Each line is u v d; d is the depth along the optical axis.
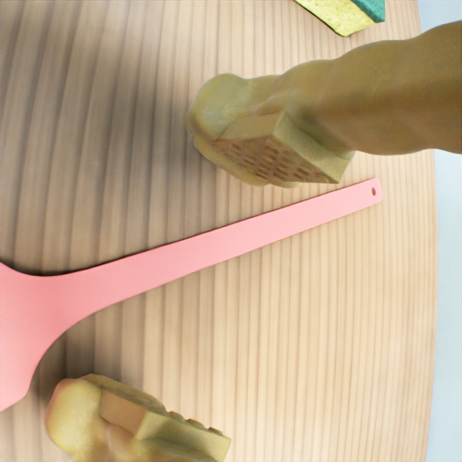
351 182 0.207
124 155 0.139
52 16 0.126
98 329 0.130
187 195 0.152
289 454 0.172
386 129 0.077
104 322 0.131
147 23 0.147
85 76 0.133
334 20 0.202
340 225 0.199
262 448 0.164
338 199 0.197
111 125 0.137
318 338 0.186
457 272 0.262
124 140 0.140
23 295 0.111
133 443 0.079
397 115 0.072
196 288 0.152
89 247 0.130
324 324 0.189
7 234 0.116
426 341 0.241
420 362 0.236
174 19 0.154
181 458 0.071
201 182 0.156
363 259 0.208
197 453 0.083
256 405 0.164
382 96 0.072
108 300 0.130
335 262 0.196
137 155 0.142
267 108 0.098
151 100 0.146
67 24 0.129
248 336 0.164
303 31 0.196
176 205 0.150
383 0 0.198
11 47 0.119
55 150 0.126
